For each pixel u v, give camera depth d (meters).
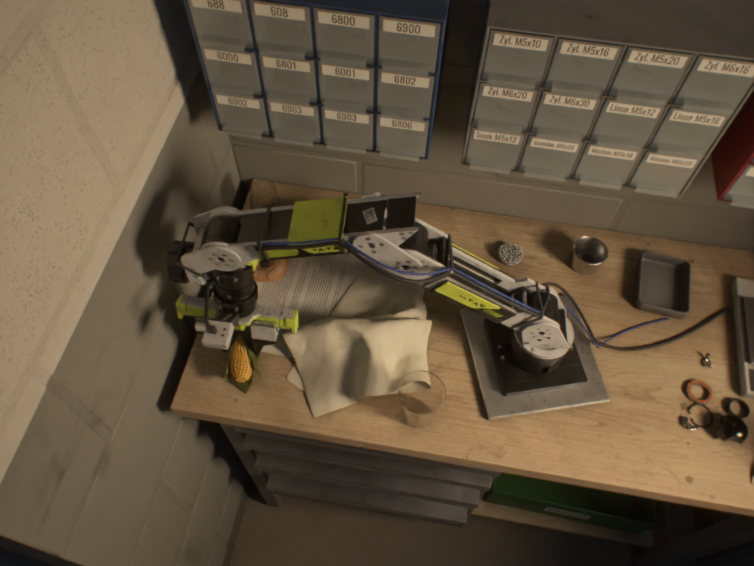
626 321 1.123
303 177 1.254
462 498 1.270
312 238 0.787
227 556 1.679
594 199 1.167
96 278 0.790
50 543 0.779
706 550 1.391
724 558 1.647
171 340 1.063
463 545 1.765
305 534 1.772
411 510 1.431
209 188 1.129
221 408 1.023
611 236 1.222
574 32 0.743
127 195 0.836
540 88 0.809
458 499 1.269
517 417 1.025
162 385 1.054
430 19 0.751
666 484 0.974
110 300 0.834
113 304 0.844
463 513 1.430
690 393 1.045
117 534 0.970
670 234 1.214
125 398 0.928
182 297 0.972
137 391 0.961
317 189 1.268
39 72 0.623
